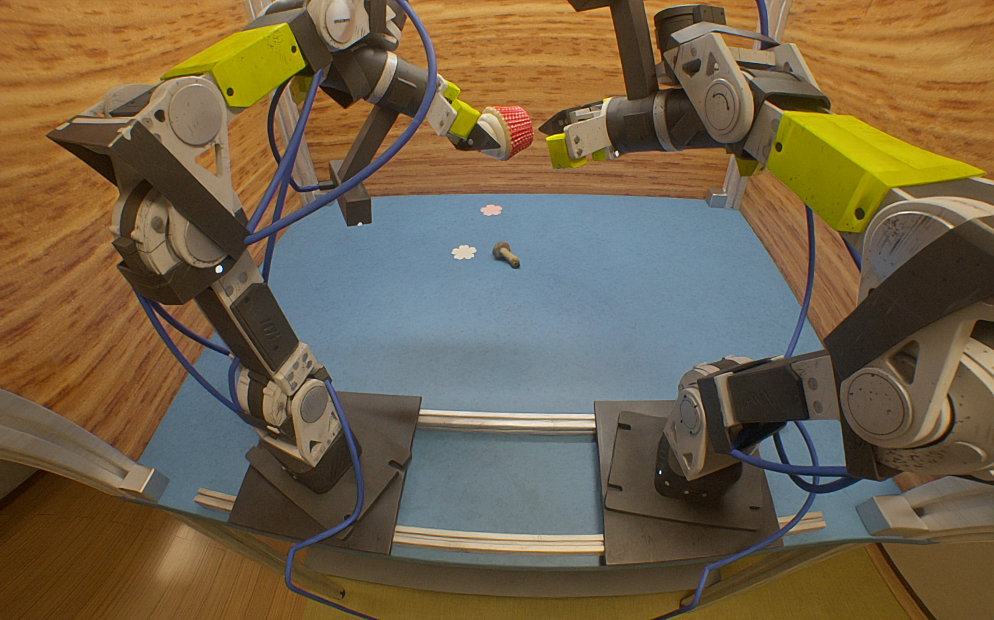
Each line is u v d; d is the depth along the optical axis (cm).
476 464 48.5
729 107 22.3
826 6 50.5
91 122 18.0
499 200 94.7
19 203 34.5
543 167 91.8
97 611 95.2
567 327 64.6
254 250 78.6
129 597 97.0
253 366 33.6
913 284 13.0
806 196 19.0
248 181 74.8
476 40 73.3
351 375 59.1
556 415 50.9
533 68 76.7
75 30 38.7
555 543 39.5
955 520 32.0
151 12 46.3
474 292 71.5
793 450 45.9
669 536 38.0
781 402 23.6
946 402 13.3
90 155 20.2
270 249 32.5
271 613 95.6
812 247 31.8
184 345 58.8
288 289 74.3
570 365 59.1
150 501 42.9
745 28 65.4
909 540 36.3
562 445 49.9
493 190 96.7
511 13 69.3
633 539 38.3
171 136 18.8
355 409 51.6
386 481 43.4
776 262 74.3
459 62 76.6
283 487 42.5
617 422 48.9
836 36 49.1
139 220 20.0
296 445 39.6
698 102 25.4
